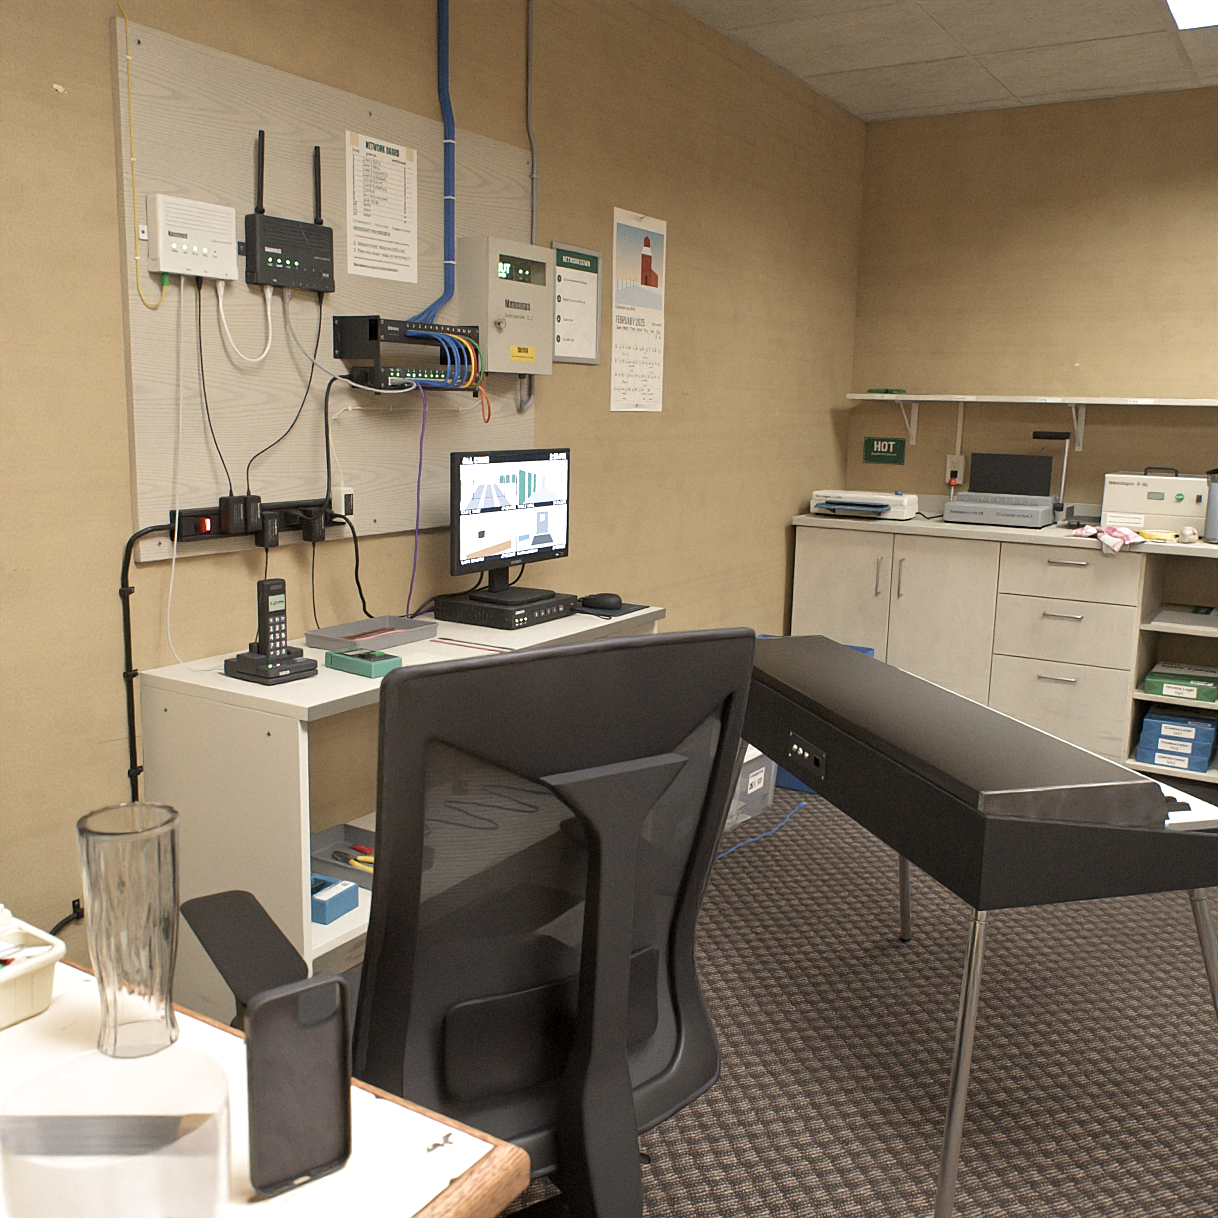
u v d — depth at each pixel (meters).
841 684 2.236
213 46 2.137
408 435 2.666
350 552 2.577
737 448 4.157
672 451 3.758
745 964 2.808
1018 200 4.588
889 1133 2.167
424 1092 1.248
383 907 1.154
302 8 2.301
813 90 4.372
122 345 2.046
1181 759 4.022
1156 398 4.201
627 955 1.220
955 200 4.710
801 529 4.575
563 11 3.017
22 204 1.868
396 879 1.143
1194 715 4.126
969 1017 1.723
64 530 1.991
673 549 3.836
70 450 1.985
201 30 2.112
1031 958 2.873
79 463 2.001
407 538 2.730
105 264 2.002
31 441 1.924
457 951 1.219
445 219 2.685
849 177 4.760
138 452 2.075
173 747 2.125
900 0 3.397
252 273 2.218
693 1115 2.208
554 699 1.133
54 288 1.929
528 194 2.945
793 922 3.042
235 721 2.029
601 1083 1.234
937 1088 2.314
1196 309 4.321
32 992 1.065
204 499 2.206
